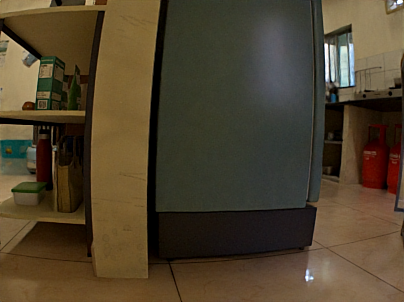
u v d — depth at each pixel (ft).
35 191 2.899
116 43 2.207
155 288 2.289
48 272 2.215
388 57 8.405
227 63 2.843
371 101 7.287
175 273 2.620
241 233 3.057
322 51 3.130
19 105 11.532
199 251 2.952
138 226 2.403
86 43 3.617
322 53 3.132
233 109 2.904
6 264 2.120
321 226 4.268
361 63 9.935
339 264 2.815
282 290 2.329
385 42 8.468
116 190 2.328
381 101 6.884
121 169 2.325
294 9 2.988
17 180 6.136
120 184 2.333
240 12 2.825
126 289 2.205
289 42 3.004
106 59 2.201
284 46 2.992
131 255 2.408
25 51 11.288
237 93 2.899
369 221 4.449
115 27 2.187
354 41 10.233
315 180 3.246
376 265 2.674
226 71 2.848
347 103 8.394
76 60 4.556
